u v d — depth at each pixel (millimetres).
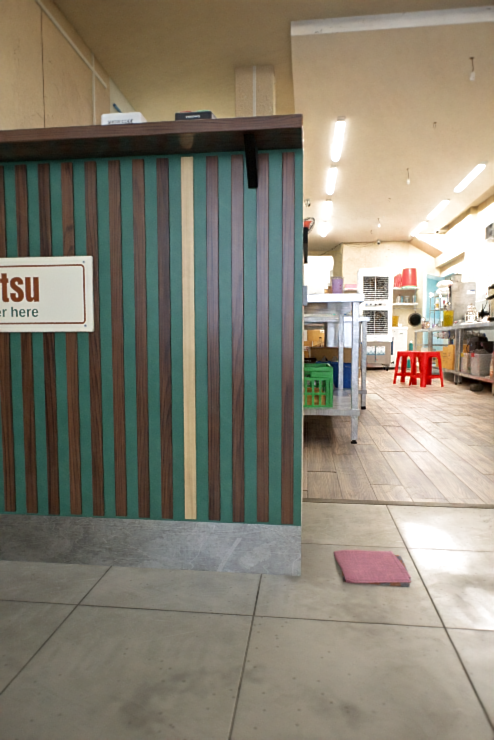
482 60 3876
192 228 1222
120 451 1284
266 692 842
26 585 1212
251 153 1135
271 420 1240
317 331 8144
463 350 6794
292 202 1189
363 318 4223
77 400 1288
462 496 1899
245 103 4159
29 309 1276
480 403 4699
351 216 8735
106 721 778
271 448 1245
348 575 1231
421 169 6343
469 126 5071
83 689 850
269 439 1244
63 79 3480
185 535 1285
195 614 1082
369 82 4203
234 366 1234
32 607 1112
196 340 1247
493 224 7436
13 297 1278
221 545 1276
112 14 3474
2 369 1306
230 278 1226
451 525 1600
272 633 1011
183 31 3666
